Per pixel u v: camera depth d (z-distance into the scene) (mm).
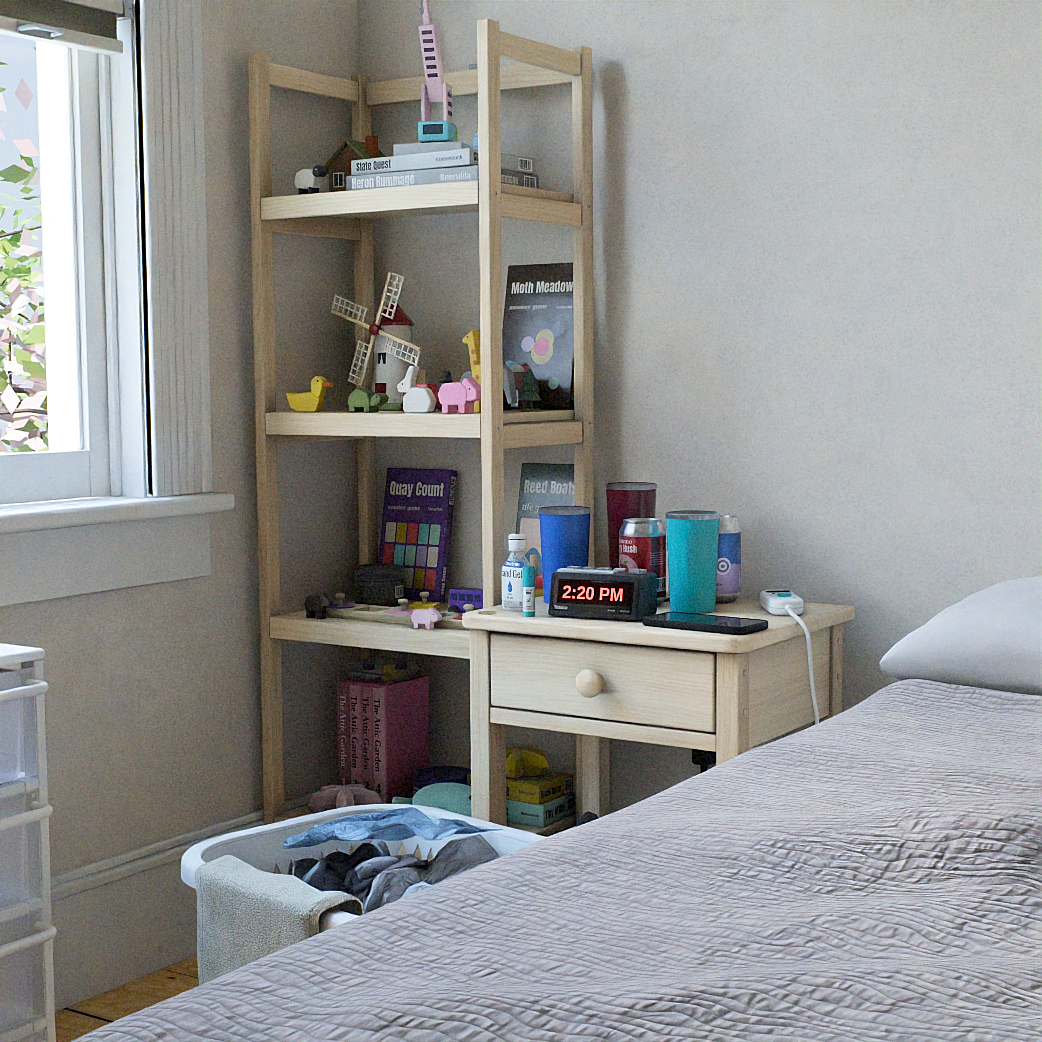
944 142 2358
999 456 2350
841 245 2452
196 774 2652
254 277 2661
